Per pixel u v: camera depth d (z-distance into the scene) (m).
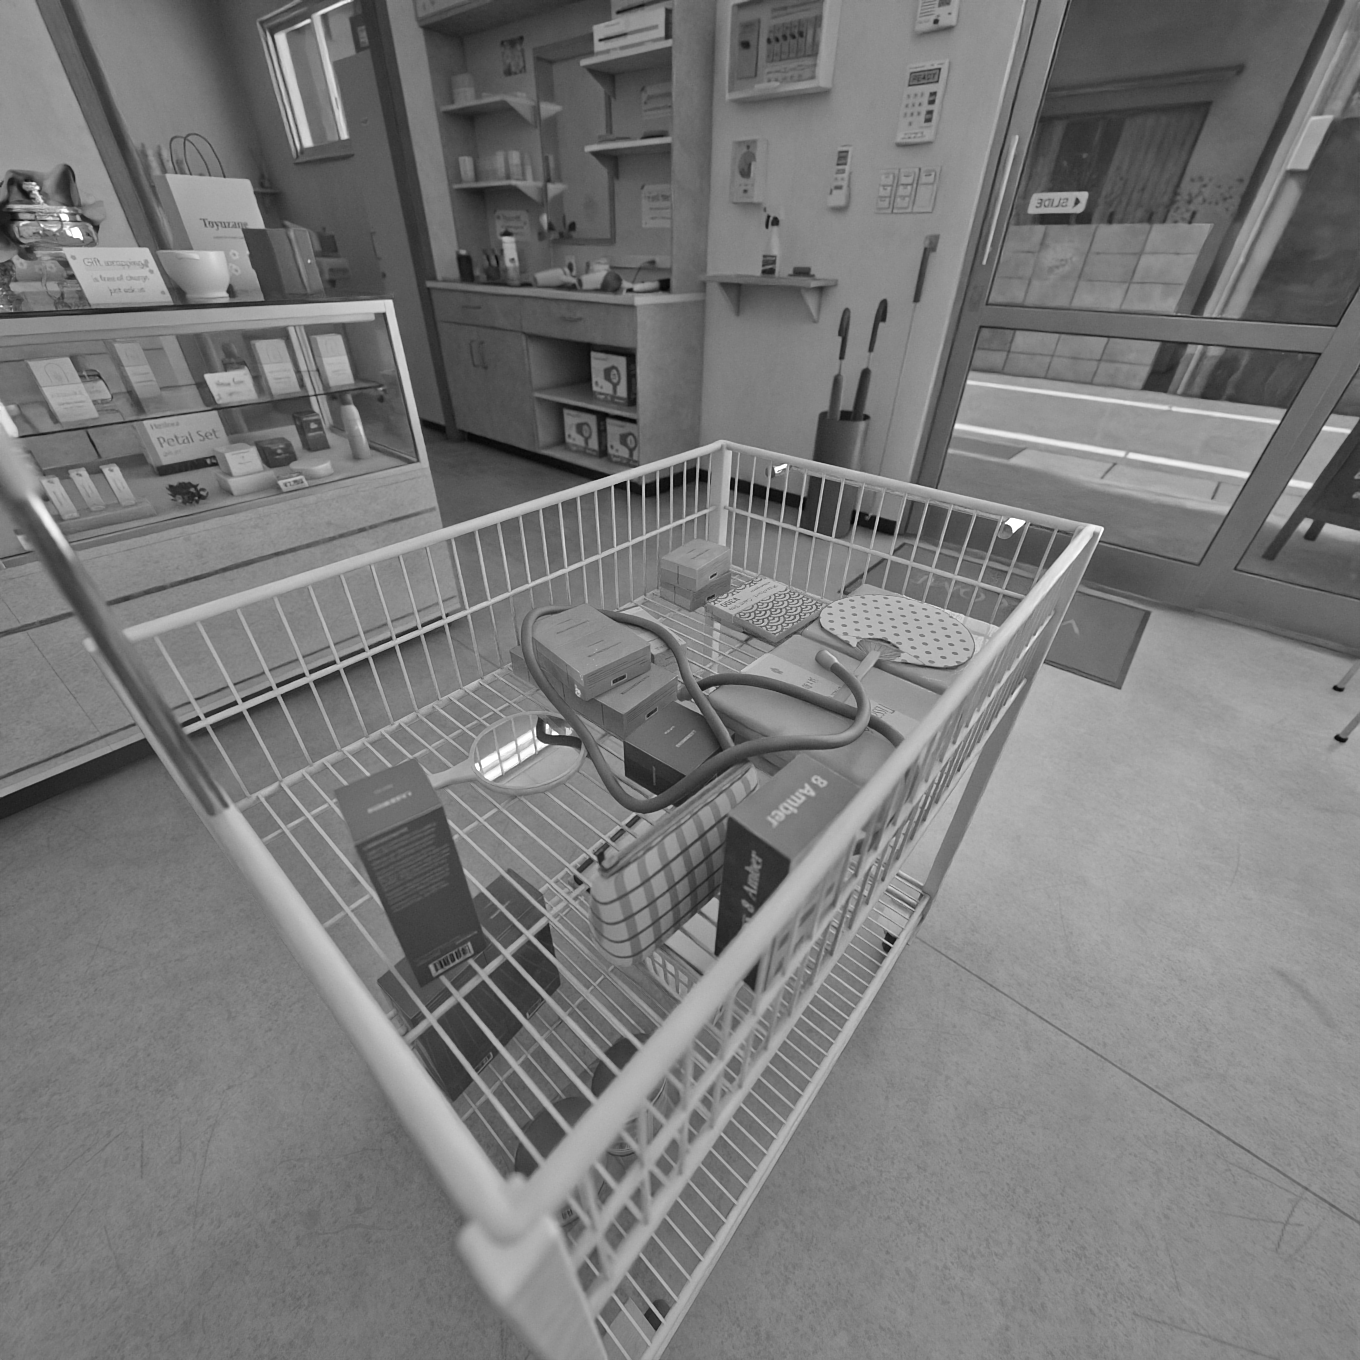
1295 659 1.852
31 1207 0.776
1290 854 1.252
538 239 3.188
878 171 2.080
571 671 0.611
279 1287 0.719
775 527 2.679
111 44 3.933
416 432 1.582
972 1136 0.849
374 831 0.329
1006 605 2.102
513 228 3.269
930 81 1.867
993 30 1.748
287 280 1.396
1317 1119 0.869
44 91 2.111
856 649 0.660
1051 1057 0.933
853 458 2.379
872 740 0.537
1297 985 1.028
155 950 1.058
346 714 1.591
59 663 1.224
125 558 1.237
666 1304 0.677
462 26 2.796
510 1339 0.687
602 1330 0.694
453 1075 0.712
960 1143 0.842
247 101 4.477
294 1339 0.685
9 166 2.118
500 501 2.913
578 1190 0.599
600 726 0.637
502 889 0.731
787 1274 0.733
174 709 1.409
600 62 2.358
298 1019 0.967
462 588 0.634
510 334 3.024
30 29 2.041
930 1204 0.788
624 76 2.504
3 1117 0.855
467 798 1.355
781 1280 0.729
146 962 1.041
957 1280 0.730
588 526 2.666
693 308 2.686
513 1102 0.877
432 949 0.400
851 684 0.575
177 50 4.151
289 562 1.474
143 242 2.423
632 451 3.003
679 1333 0.692
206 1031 0.951
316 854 1.227
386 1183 0.800
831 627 0.688
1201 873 1.211
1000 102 1.815
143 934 1.082
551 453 3.251
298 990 1.004
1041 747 1.513
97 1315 0.699
